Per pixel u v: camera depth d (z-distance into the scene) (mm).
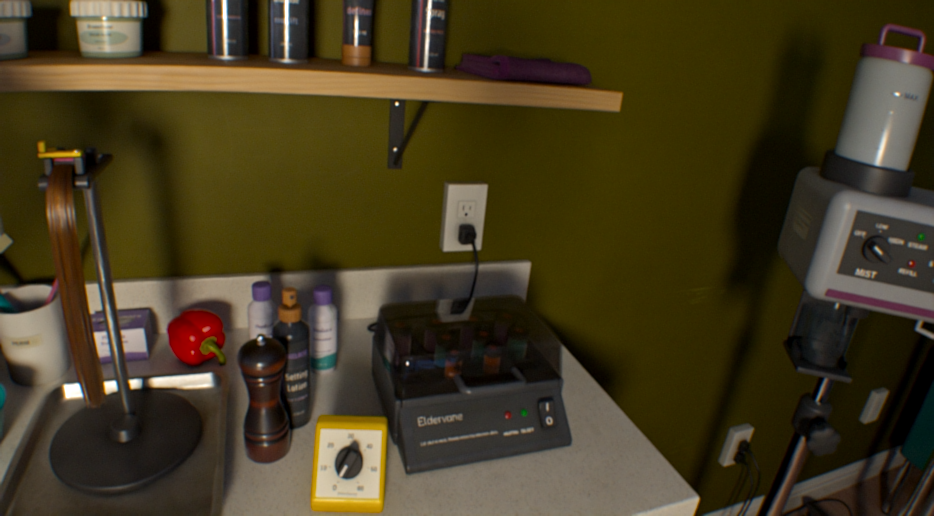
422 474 646
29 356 686
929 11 1178
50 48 681
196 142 792
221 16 626
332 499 572
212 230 847
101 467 572
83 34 580
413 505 602
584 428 751
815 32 1083
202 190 820
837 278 687
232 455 642
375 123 867
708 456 1520
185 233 835
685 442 1455
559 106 702
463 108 905
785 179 1210
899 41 1178
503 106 926
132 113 748
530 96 684
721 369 1387
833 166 707
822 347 782
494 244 1023
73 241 461
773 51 1066
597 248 1106
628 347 1242
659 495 645
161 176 793
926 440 1644
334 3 782
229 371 793
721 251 1225
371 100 852
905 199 658
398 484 628
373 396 773
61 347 725
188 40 737
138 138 763
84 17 570
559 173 1011
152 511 546
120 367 615
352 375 814
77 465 570
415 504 604
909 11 1155
